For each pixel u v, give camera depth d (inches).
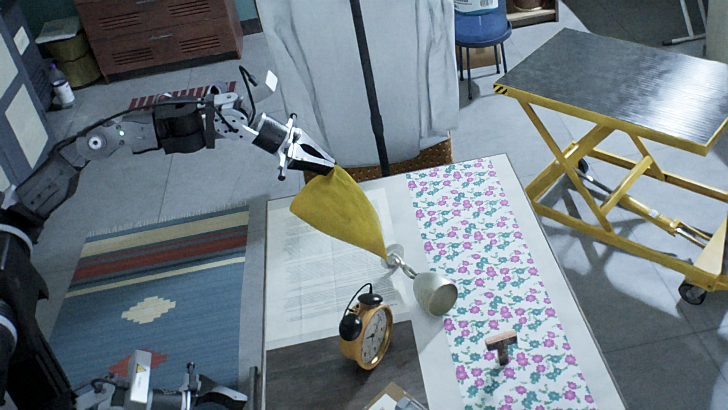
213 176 130.07
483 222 67.21
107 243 117.74
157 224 120.36
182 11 166.38
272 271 65.39
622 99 88.87
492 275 61.42
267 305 61.95
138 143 46.81
